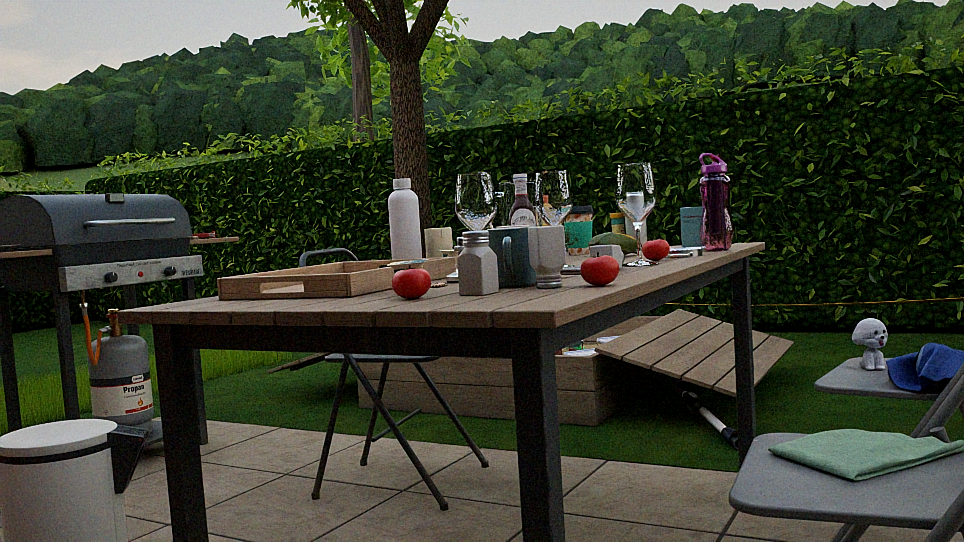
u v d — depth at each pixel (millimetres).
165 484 2791
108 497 1802
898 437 1270
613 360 3397
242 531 2303
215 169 7603
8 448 1709
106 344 3095
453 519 2300
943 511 979
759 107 5112
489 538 2145
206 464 3011
